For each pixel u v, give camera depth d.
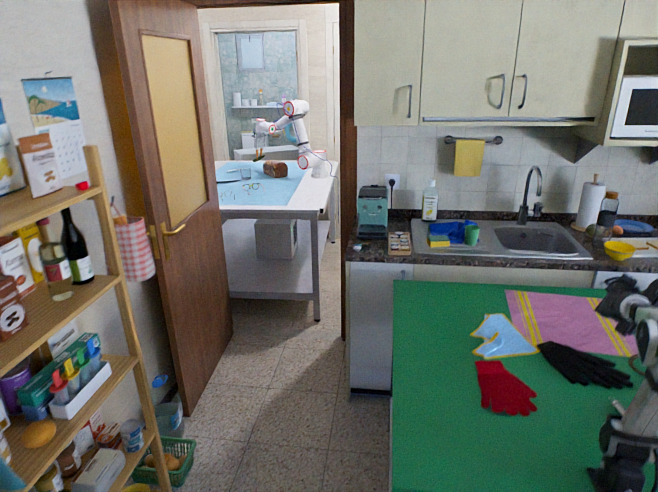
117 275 1.447
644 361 0.798
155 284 2.272
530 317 1.635
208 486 1.959
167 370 2.430
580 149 2.274
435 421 1.171
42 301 1.290
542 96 1.951
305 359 2.799
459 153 2.339
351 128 2.428
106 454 1.515
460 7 1.864
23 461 1.148
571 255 2.004
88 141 1.723
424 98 2.022
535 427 1.144
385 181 2.518
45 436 1.187
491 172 2.429
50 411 1.315
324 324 3.173
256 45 6.293
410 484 0.996
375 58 1.986
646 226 2.292
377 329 2.234
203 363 2.521
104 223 1.379
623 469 0.917
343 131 2.450
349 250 2.114
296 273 3.417
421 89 2.009
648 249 2.027
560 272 1.989
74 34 1.622
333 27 3.962
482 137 2.366
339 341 2.974
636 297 0.948
